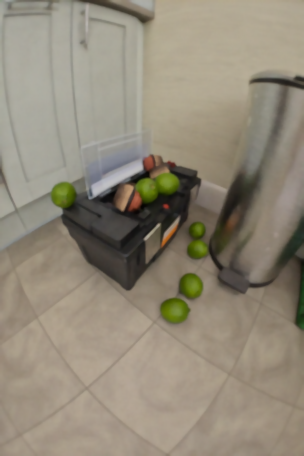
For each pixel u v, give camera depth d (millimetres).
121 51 454
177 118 638
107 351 318
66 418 183
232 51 341
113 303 414
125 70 516
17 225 553
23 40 211
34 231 616
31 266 484
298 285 426
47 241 577
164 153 783
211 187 690
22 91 315
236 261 427
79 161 595
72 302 407
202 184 713
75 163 586
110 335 348
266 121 237
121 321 378
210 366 288
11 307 364
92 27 317
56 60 323
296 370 228
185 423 192
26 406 178
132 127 709
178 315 343
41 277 457
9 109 316
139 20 403
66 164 559
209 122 560
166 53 482
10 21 137
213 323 370
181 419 200
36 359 274
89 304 407
